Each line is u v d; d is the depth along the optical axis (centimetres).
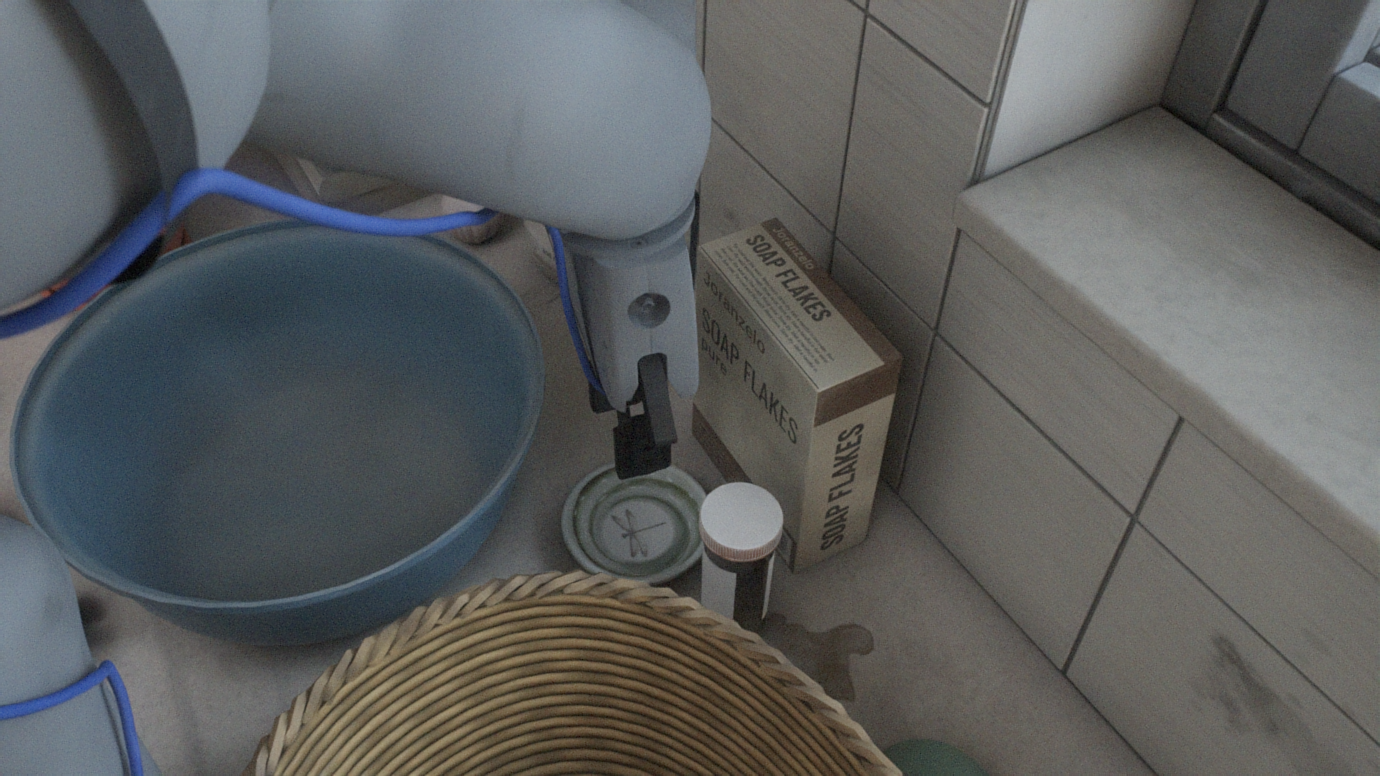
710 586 73.0
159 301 82.9
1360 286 58.8
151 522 81.9
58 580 47.3
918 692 74.6
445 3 36.3
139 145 23.4
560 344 93.2
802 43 72.8
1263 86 62.9
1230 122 65.2
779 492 76.9
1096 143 65.9
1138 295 58.7
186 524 82.6
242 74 24.7
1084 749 72.3
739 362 75.2
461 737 66.9
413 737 65.1
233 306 86.4
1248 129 64.8
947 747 66.8
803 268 73.4
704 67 84.4
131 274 25.9
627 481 83.2
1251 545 57.6
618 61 40.2
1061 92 63.3
